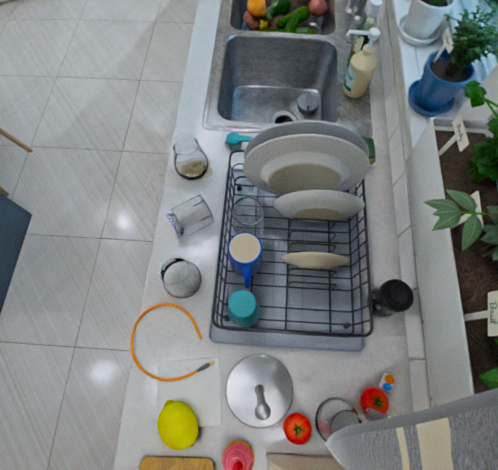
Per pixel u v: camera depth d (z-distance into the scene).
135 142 1.989
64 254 1.737
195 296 0.749
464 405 0.165
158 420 0.614
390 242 0.804
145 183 1.893
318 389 0.687
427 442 0.190
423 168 0.482
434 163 0.448
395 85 0.878
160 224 0.809
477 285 0.399
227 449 0.612
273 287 0.756
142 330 0.721
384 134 0.915
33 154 1.949
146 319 0.730
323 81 1.156
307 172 0.623
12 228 1.670
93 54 2.236
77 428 1.457
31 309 1.635
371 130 0.914
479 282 0.400
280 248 0.789
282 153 0.590
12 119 2.037
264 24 1.233
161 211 0.822
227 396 0.670
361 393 0.685
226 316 0.711
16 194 1.855
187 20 2.365
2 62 2.206
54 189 1.870
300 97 1.166
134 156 1.955
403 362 0.708
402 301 0.660
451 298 0.390
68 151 1.960
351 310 0.741
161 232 0.802
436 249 0.432
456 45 0.584
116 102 2.095
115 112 2.067
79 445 1.435
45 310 1.634
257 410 0.381
